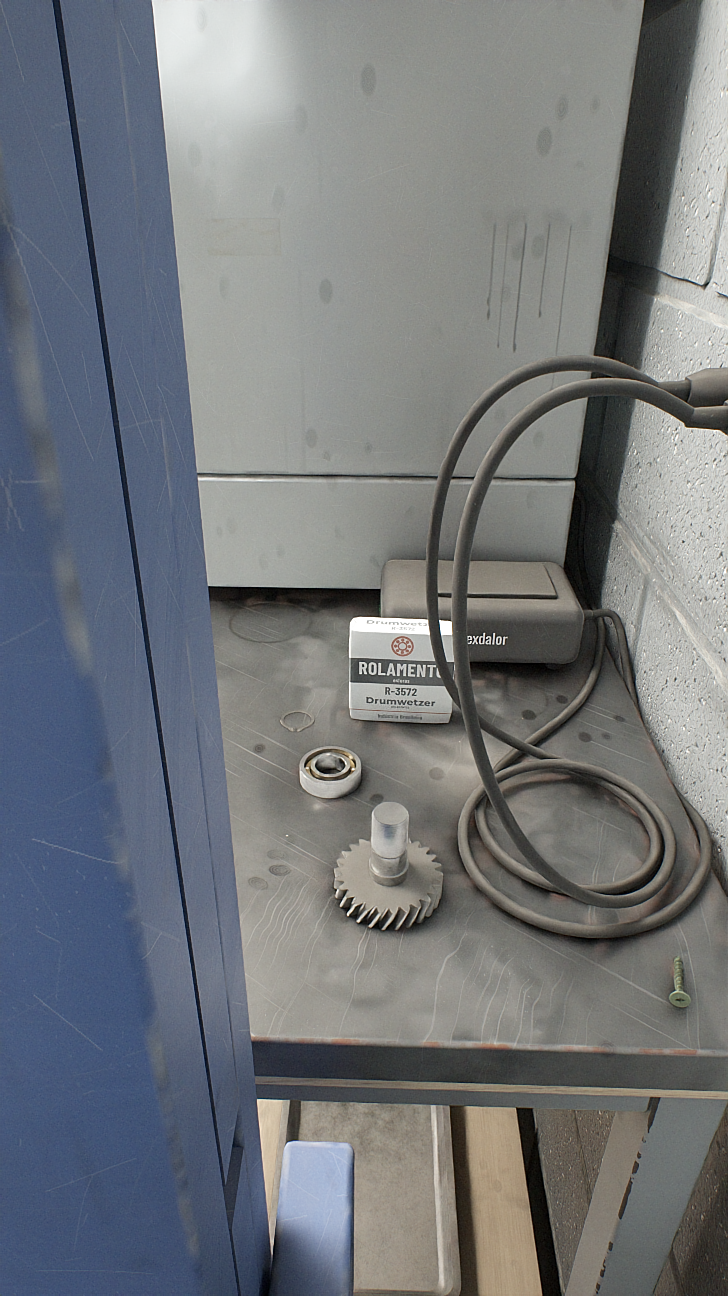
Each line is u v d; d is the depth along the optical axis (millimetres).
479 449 723
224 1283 235
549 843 514
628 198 734
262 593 824
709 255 550
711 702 532
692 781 564
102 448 118
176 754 166
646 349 674
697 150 574
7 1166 180
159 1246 195
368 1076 407
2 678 116
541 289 657
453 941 447
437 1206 956
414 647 593
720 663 526
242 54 586
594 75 586
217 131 610
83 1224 191
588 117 598
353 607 798
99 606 118
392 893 459
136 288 133
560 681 681
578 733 616
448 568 724
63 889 136
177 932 169
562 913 464
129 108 128
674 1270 582
